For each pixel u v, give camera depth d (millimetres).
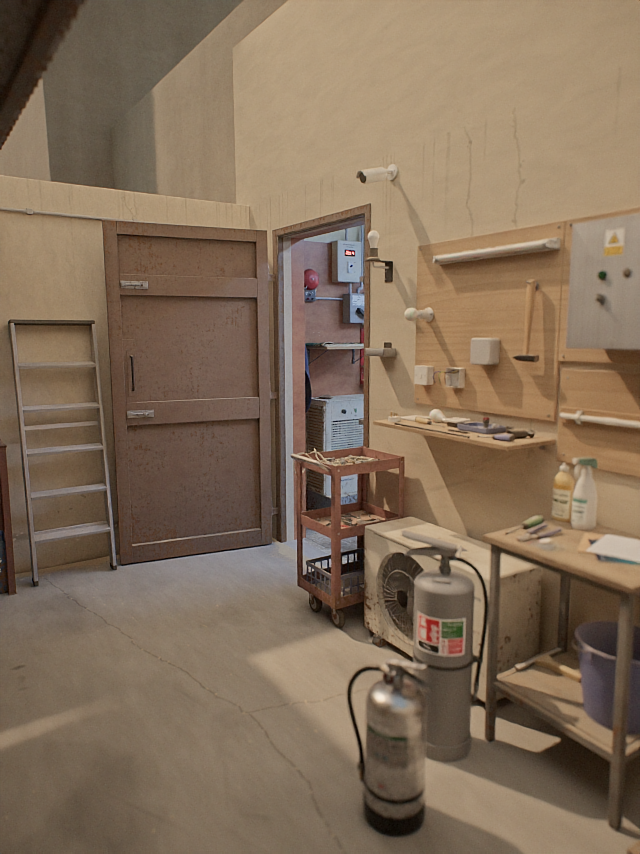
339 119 3475
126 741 2306
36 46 1639
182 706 2513
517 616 2476
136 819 1944
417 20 2926
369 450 3426
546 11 2374
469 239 2742
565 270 2365
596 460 2255
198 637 3071
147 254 3849
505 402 2649
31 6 1596
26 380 3793
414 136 2999
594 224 2038
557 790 2061
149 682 2685
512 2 2494
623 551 2028
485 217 2682
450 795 2035
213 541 4216
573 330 2130
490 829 1901
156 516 4083
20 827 1923
